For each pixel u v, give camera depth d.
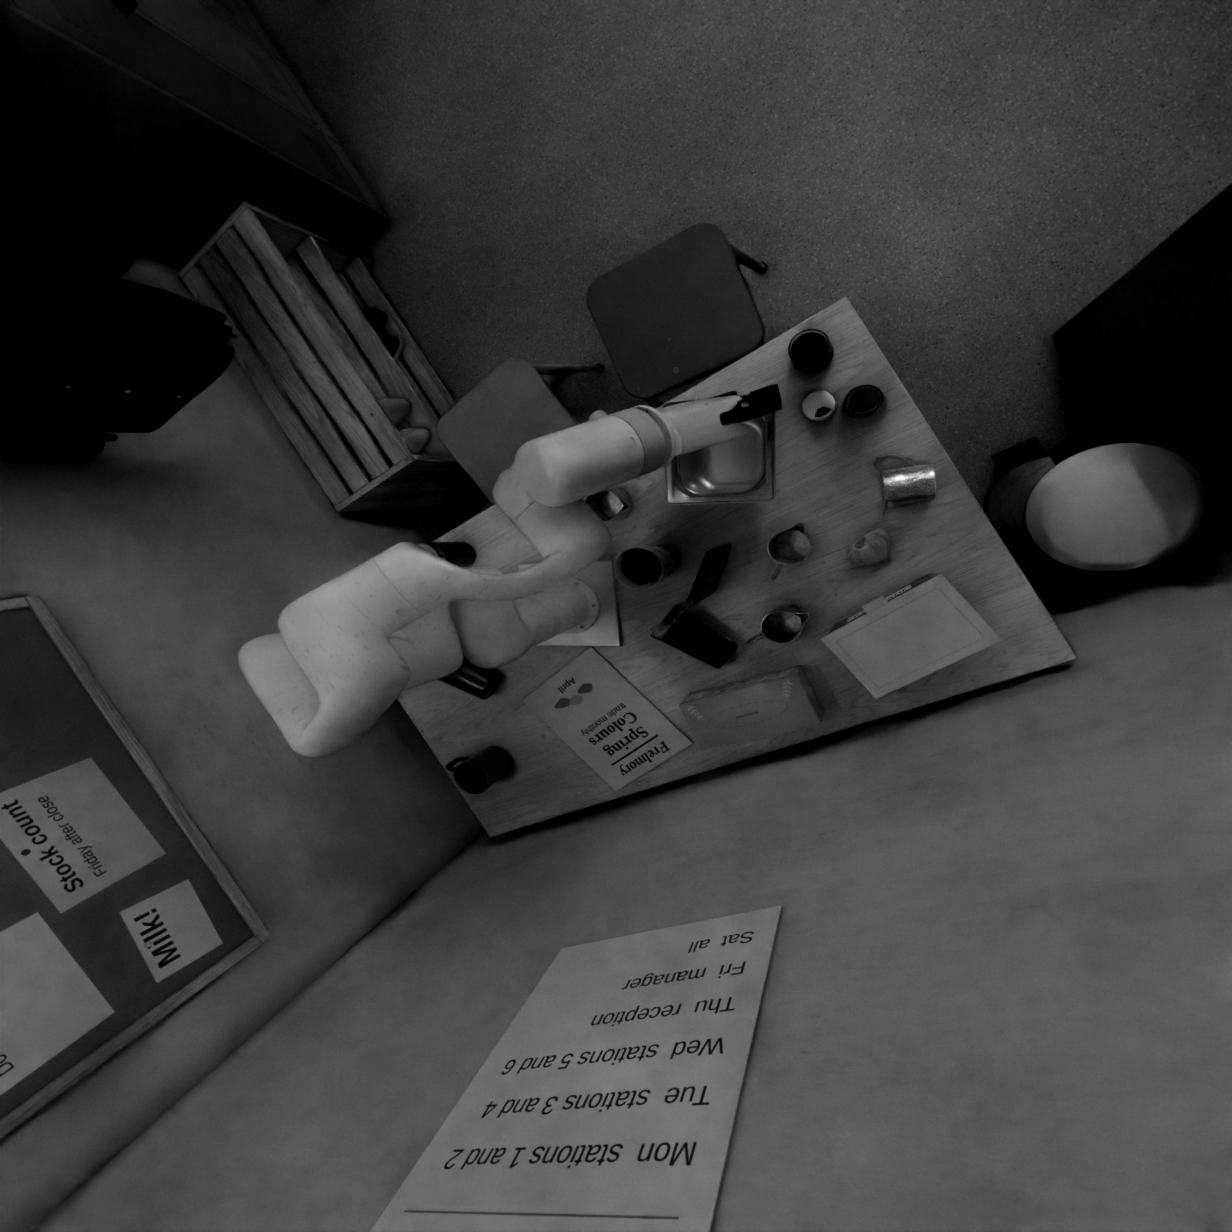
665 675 1.184
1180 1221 0.302
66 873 0.915
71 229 1.065
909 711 1.098
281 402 1.701
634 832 1.119
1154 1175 0.324
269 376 1.694
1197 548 1.262
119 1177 0.765
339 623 0.616
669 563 1.044
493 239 1.836
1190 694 0.750
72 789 0.970
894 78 1.432
